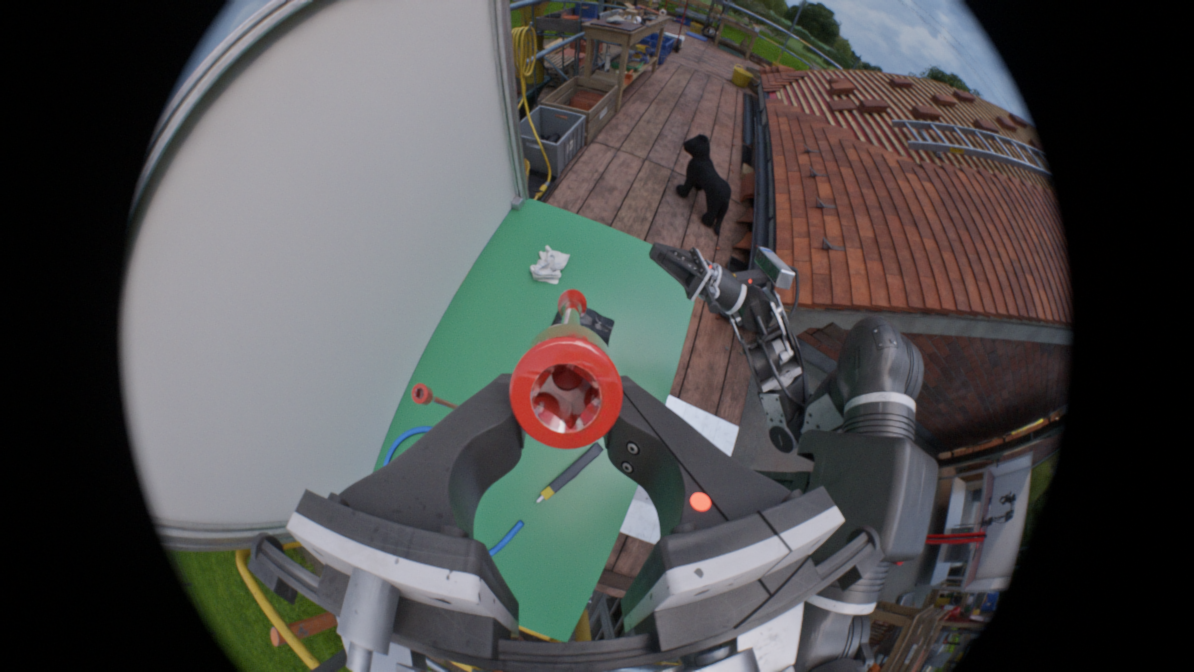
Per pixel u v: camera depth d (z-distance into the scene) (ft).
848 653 0.221
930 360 2.585
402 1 0.515
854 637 0.252
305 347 0.904
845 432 0.713
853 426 0.664
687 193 5.998
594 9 12.221
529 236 2.500
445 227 1.781
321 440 1.086
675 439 0.241
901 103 3.207
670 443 0.236
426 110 1.106
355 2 0.327
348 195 0.907
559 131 6.288
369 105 0.761
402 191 1.251
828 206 3.822
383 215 1.190
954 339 1.924
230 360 0.442
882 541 0.325
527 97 15.367
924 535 0.284
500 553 1.594
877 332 0.660
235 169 0.274
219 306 0.360
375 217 1.139
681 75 9.317
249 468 0.515
